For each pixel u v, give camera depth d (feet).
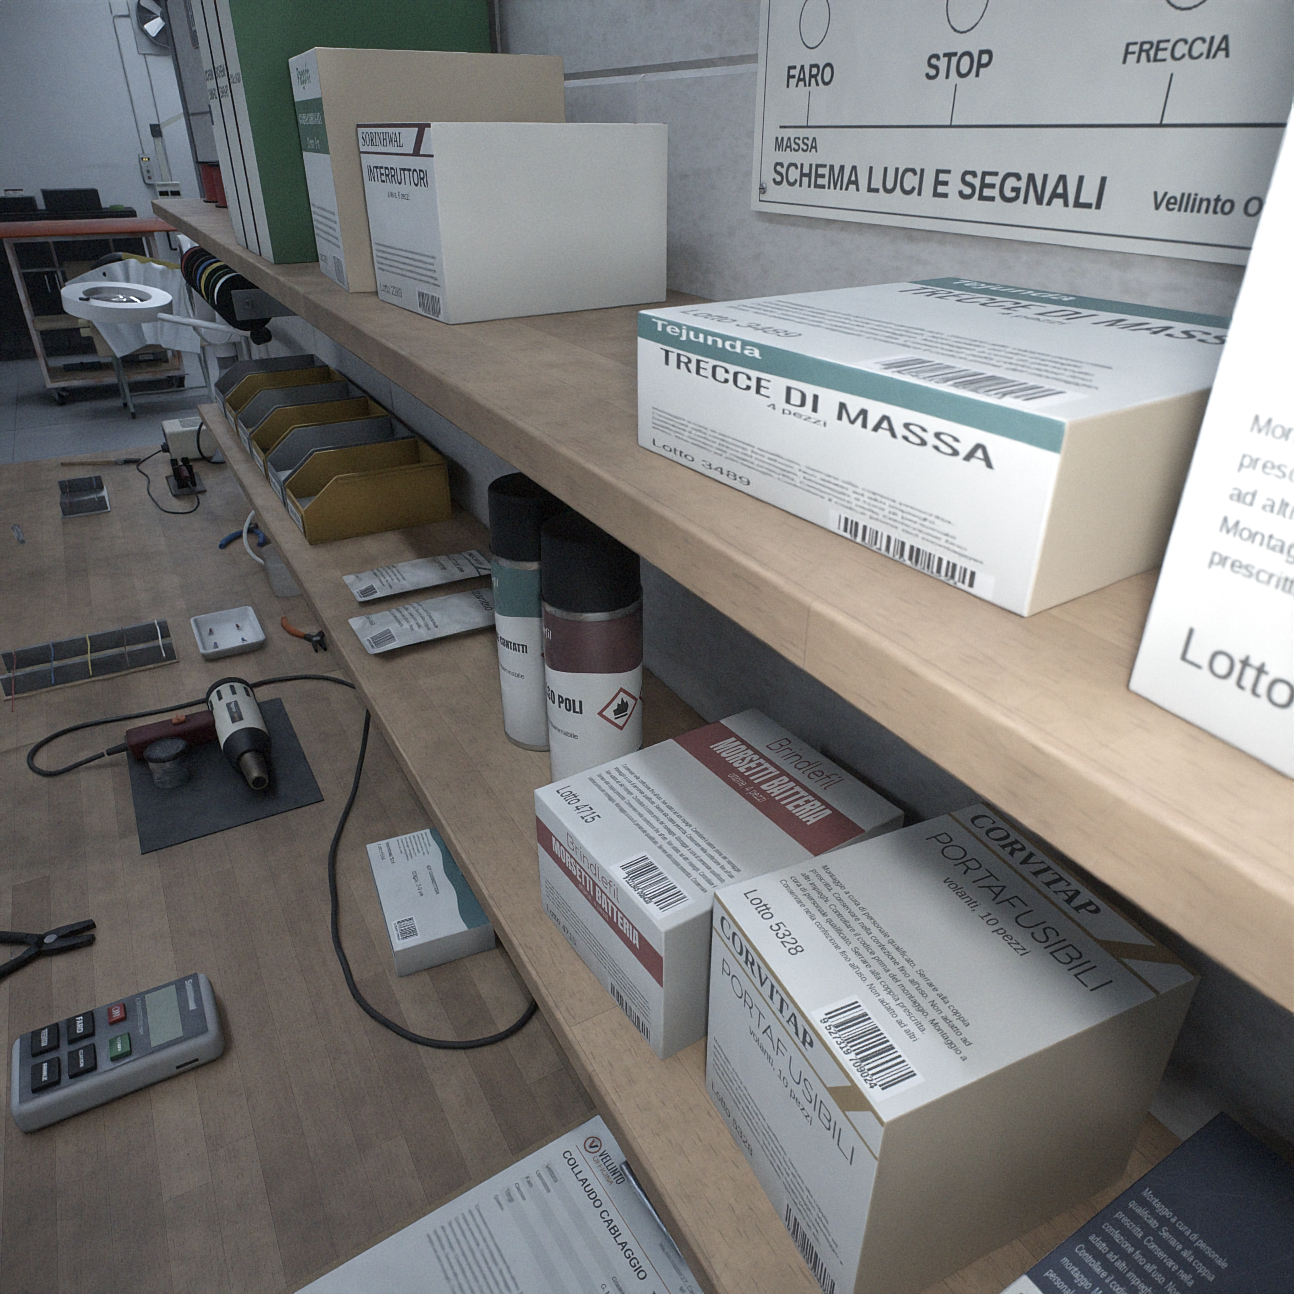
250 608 5.888
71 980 3.403
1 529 7.239
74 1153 2.829
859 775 1.996
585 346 1.582
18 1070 2.924
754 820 1.678
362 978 3.413
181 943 3.559
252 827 4.151
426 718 2.510
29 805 4.284
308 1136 2.877
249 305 5.588
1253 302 0.489
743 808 1.708
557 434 1.123
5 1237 2.614
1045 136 1.273
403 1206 2.691
